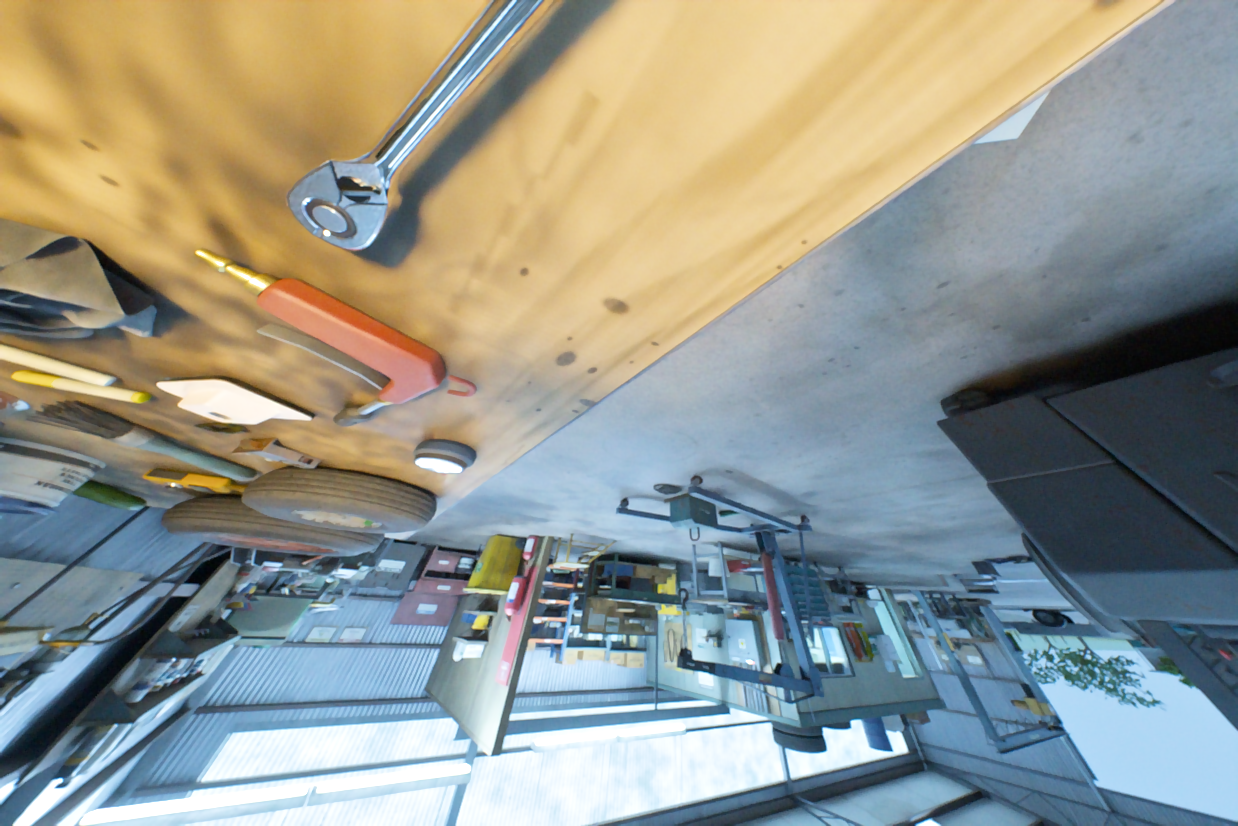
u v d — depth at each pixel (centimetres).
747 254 17.3
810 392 151.7
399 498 50.5
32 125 14.1
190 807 238.1
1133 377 92.5
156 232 18.1
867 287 103.5
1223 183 75.4
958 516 297.1
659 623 781.3
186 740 417.2
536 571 448.0
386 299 21.2
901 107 12.1
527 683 626.3
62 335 22.6
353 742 482.8
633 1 10.4
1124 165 73.6
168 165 15.2
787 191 14.7
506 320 22.3
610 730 648.9
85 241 18.8
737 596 407.2
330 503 45.7
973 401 126.7
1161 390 87.6
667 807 619.1
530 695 610.2
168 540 149.7
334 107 13.0
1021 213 83.1
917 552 439.7
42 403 35.1
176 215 17.2
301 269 19.6
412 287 20.4
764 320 117.2
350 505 46.4
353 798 273.5
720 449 207.7
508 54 11.5
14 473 45.7
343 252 18.5
